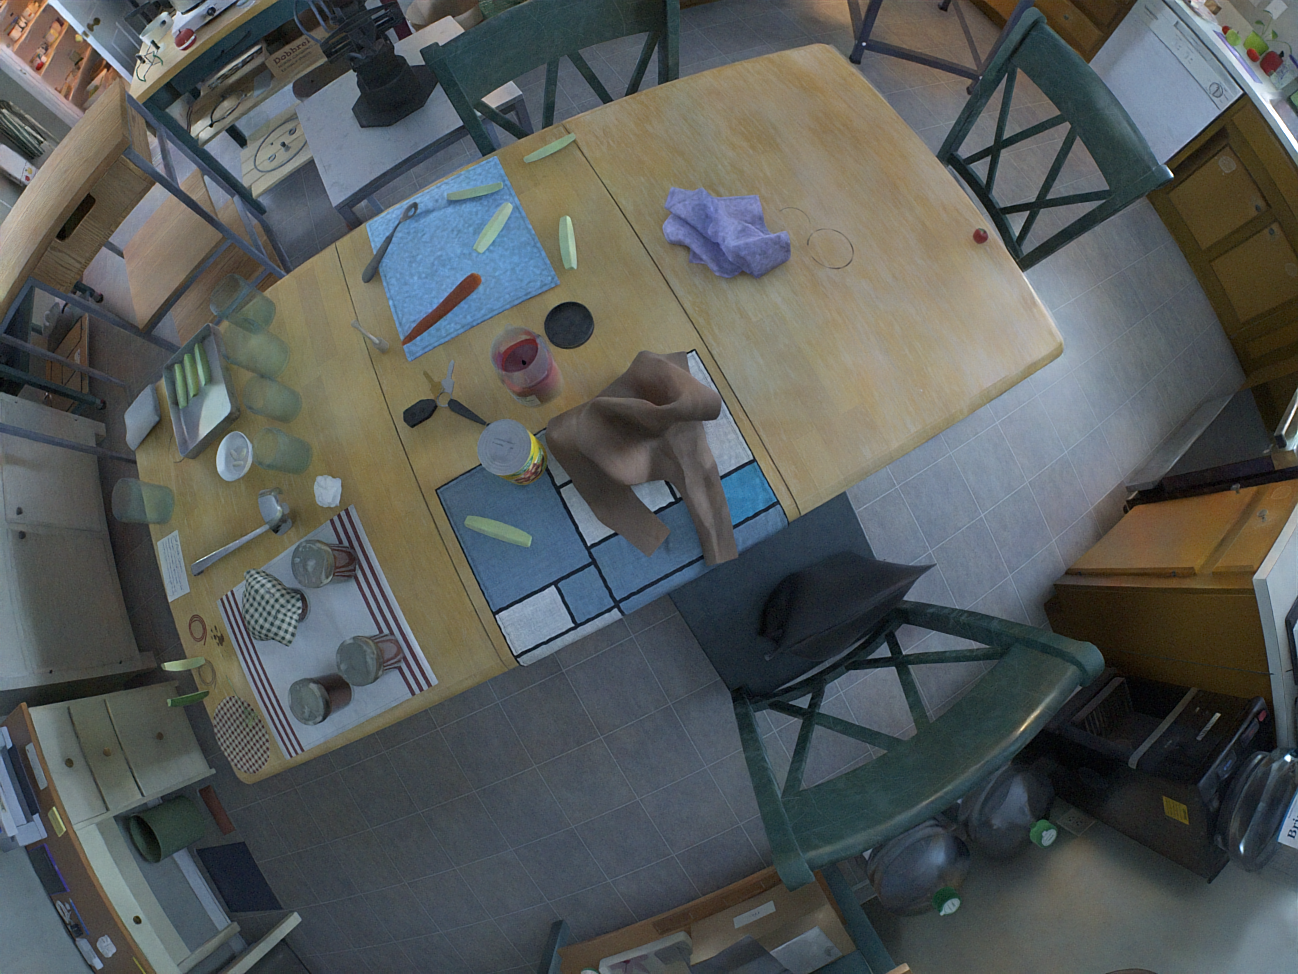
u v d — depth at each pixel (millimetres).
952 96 1775
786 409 805
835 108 890
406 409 802
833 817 564
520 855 1407
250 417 817
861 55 1740
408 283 840
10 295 668
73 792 784
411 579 777
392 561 781
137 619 1508
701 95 894
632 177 866
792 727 1458
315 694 655
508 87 928
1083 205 1702
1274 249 1153
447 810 1428
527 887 1390
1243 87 852
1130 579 1077
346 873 1386
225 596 772
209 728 1454
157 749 1206
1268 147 906
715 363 816
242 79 1282
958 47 1831
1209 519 957
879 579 839
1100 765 901
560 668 1491
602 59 1798
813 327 823
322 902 1363
